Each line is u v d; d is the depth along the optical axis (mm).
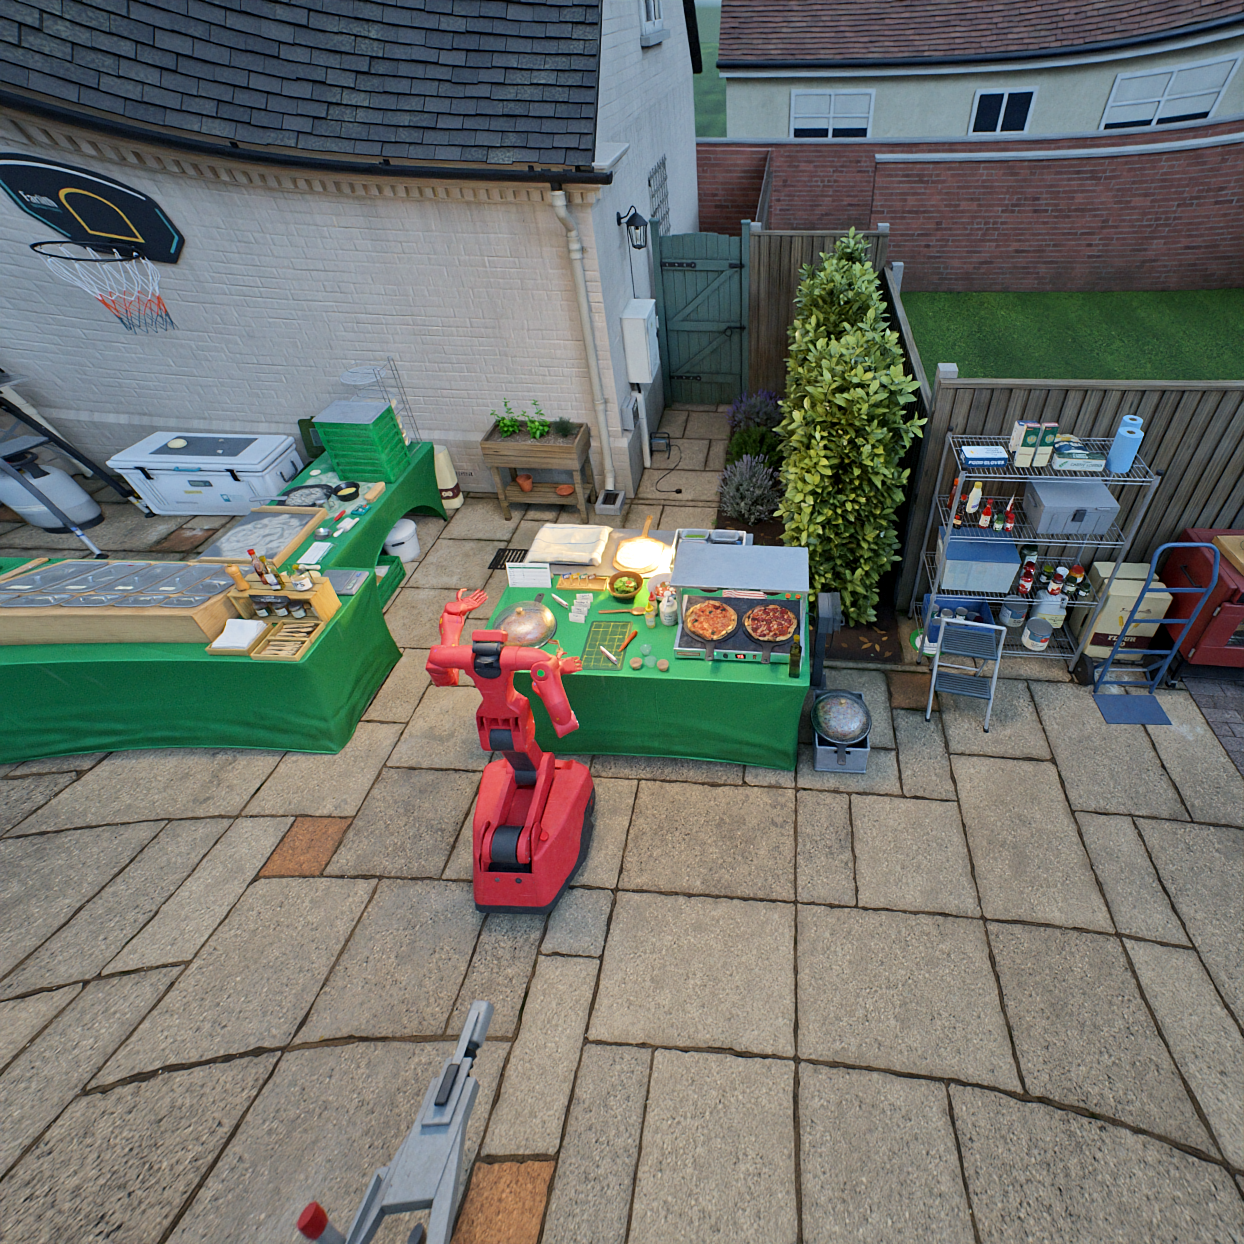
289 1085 2952
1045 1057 2939
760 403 6840
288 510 4651
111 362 5761
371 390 5191
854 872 3491
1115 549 4463
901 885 3438
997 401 3891
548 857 3229
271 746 4029
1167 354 8435
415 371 5574
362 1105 2878
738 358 7124
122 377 5838
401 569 5229
